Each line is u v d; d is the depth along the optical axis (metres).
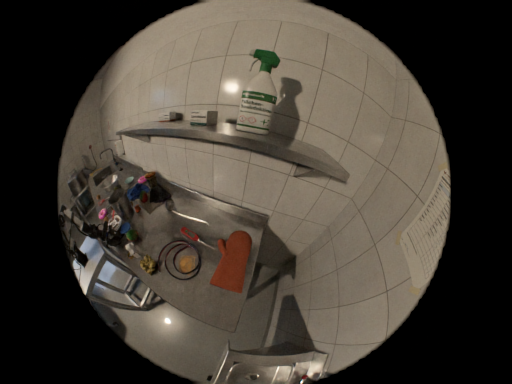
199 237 0.561
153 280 0.298
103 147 0.904
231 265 0.467
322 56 0.174
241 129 0.290
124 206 0.411
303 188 0.541
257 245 0.601
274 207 0.656
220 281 0.400
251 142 0.235
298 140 0.396
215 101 0.391
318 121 0.352
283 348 0.208
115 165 0.826
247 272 0.471
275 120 0.397
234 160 0.546
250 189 0.624
